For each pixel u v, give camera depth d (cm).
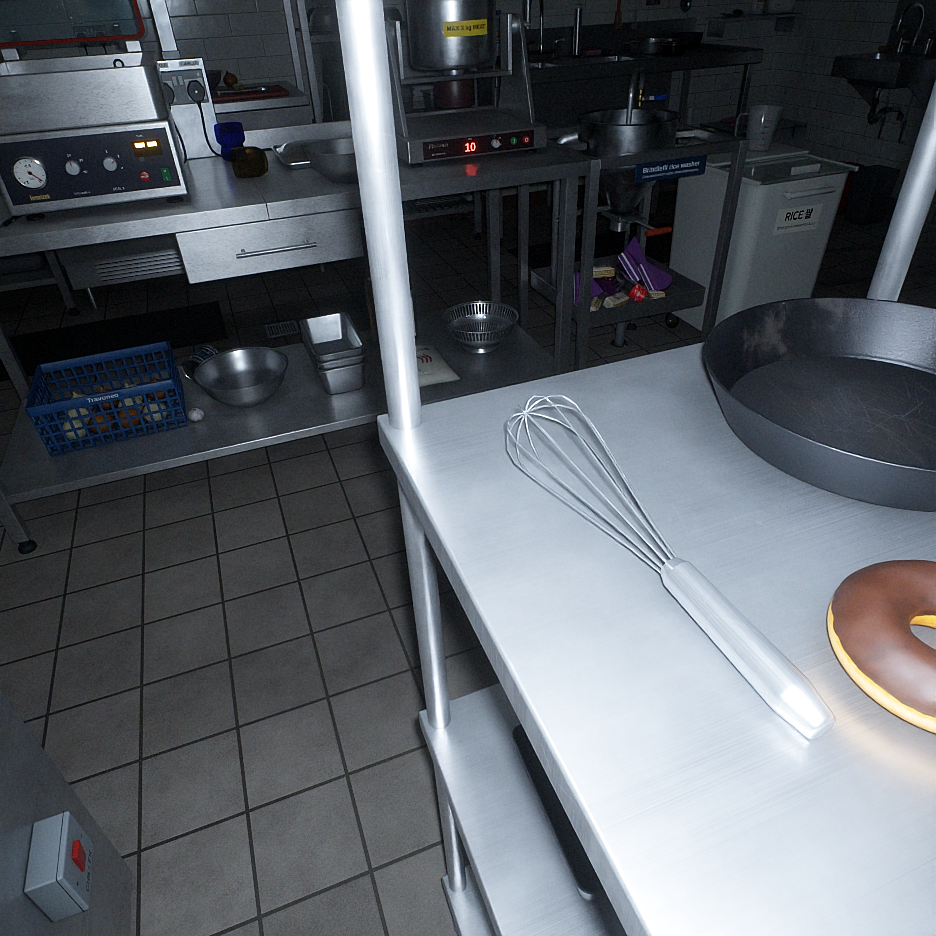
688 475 49.2
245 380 232.7
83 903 82.4
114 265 337.9
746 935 25.8
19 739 85.9
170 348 221.8
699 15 441.9
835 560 41.7
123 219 160.7
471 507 47.1
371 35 39.6
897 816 29.2
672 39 423.2
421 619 69.1
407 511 60.8
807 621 37.9
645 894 27.1
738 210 242.6
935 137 59.7
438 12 180.2
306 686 157.2
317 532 201.0
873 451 49.9
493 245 263.9
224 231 168.8
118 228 159.4
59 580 188.5
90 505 215.5
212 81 344.5
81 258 326.8
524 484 49.0
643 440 53.0
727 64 392.7
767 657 33.3
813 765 31.1
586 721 33.4
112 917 100.4
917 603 34.9
